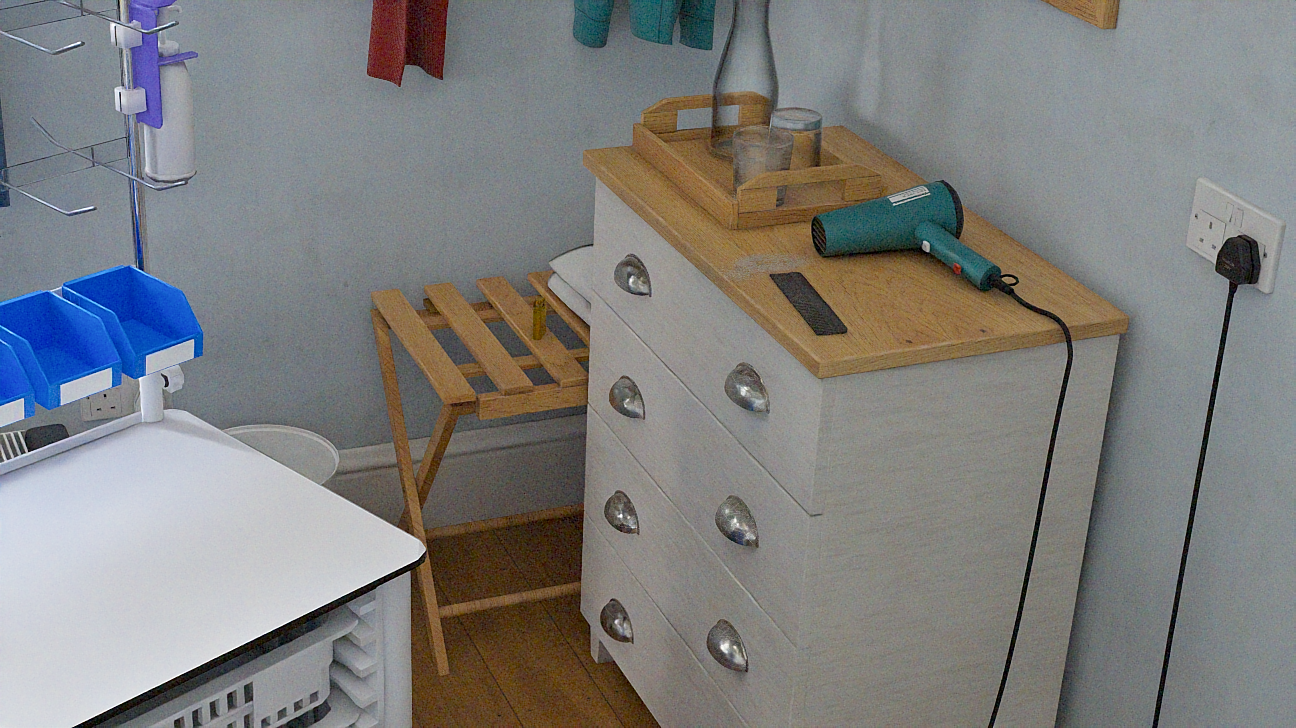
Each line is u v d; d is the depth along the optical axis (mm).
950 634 2429
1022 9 2476
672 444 2622
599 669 3074
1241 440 2186
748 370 2351
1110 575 2460
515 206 3224
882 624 2376
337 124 3040
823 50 2988
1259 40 2070
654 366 2646
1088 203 2400
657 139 2688
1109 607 2471
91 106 2875
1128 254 2337
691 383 2534
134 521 1875
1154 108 2253
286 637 1946
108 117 2892
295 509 1911
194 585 1778
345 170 3078
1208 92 2160
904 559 2345
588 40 3078
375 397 3270
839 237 2400
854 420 2224
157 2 1896
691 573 2619
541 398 2884
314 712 1953
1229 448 2208
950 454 2304
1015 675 2508
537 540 3424
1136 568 2406
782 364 2274
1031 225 2523
